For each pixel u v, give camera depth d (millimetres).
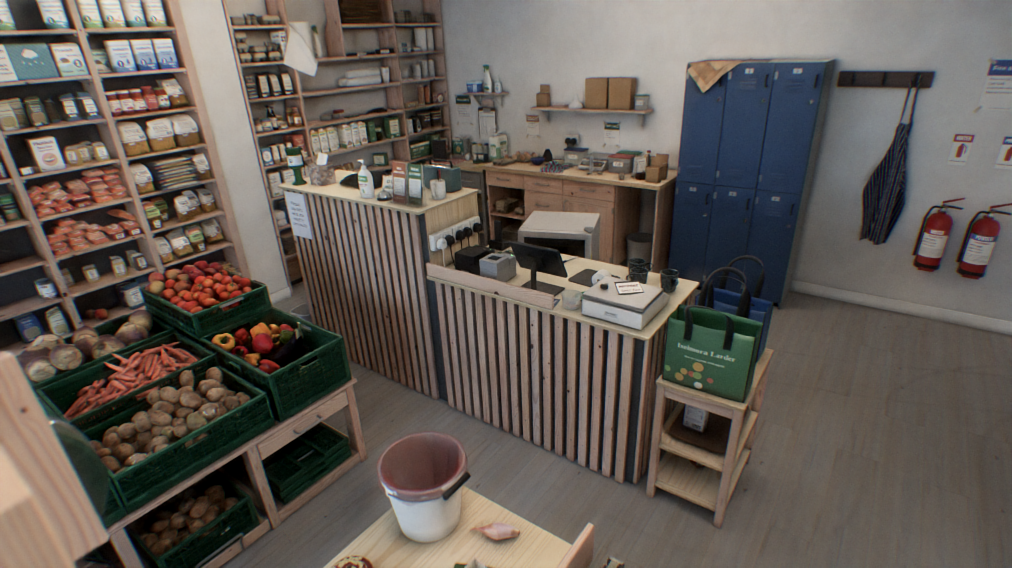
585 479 2618
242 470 2653
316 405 2455
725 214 4058
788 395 3137
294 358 2603
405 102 5461
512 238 5406
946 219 3483
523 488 2584
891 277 3928
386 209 2852
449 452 1457
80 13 3136
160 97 3573
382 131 5453
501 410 2948
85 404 2313
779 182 3749
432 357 3109
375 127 5212
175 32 3556
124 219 3746
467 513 1464
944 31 3256
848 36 3552
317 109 4799
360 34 4983
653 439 2348
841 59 3623
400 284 3046
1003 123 3249
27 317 3353
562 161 5129
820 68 3357
